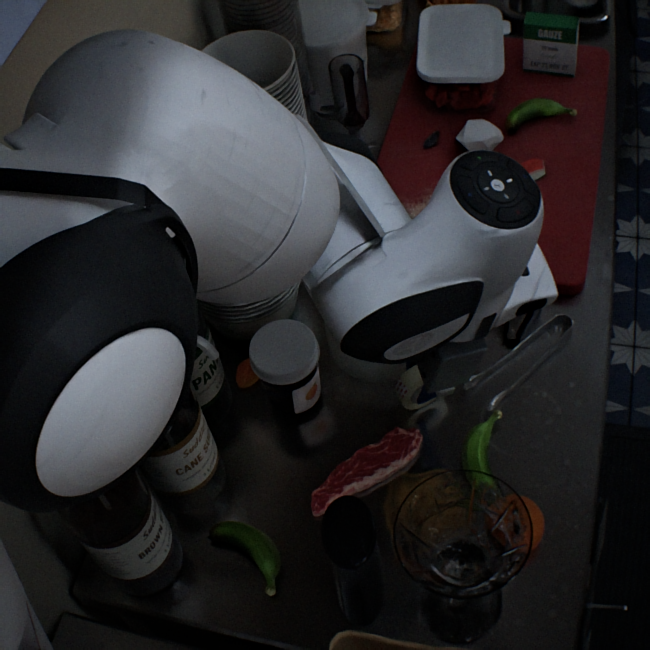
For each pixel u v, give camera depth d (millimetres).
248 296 466
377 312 629
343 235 652
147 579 887
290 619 870
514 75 1255
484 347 783
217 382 989
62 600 944
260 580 904
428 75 1180
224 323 1046
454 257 624
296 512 943
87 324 284
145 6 980
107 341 287
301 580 894
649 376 1742
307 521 934
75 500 318
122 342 293
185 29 1087
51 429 286
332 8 1273
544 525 868
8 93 760
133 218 323
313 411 1015
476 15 1241
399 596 860
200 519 962
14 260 291
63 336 280
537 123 1186
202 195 379
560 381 965
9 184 319
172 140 362
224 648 1317
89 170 355
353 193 633
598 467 893
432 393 891
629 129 2170
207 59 396
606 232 1075
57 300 284
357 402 1010
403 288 628
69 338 281
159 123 360
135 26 964
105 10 899
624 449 1656
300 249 450
